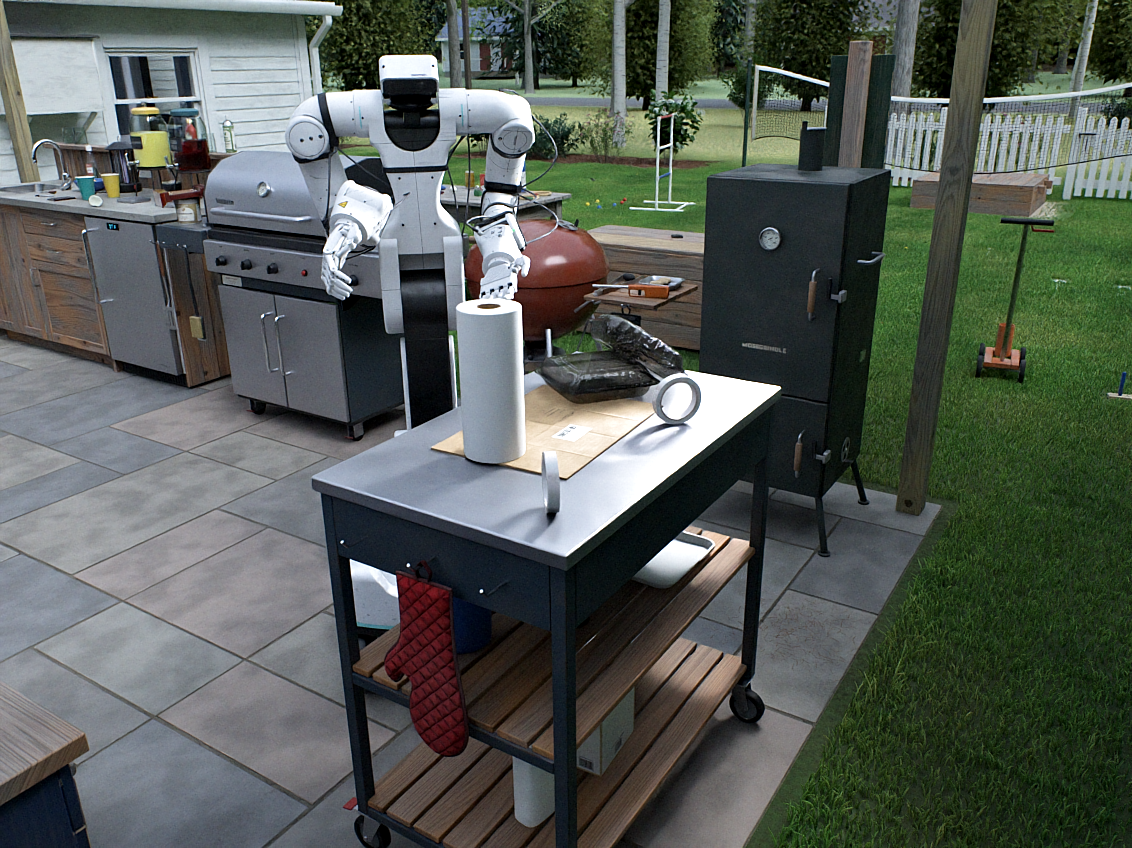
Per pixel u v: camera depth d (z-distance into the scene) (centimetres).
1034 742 227.3
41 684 255.6
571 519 149.0
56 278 520.7
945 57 2179.9
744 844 201.0
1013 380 486.0
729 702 238.3
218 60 845.9
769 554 318.3
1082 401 452.2
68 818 122.6
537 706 167.5
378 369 415.0
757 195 290.9
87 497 366.3
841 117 452.5
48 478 383.8
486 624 183.2
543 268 343.7
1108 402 453.7
